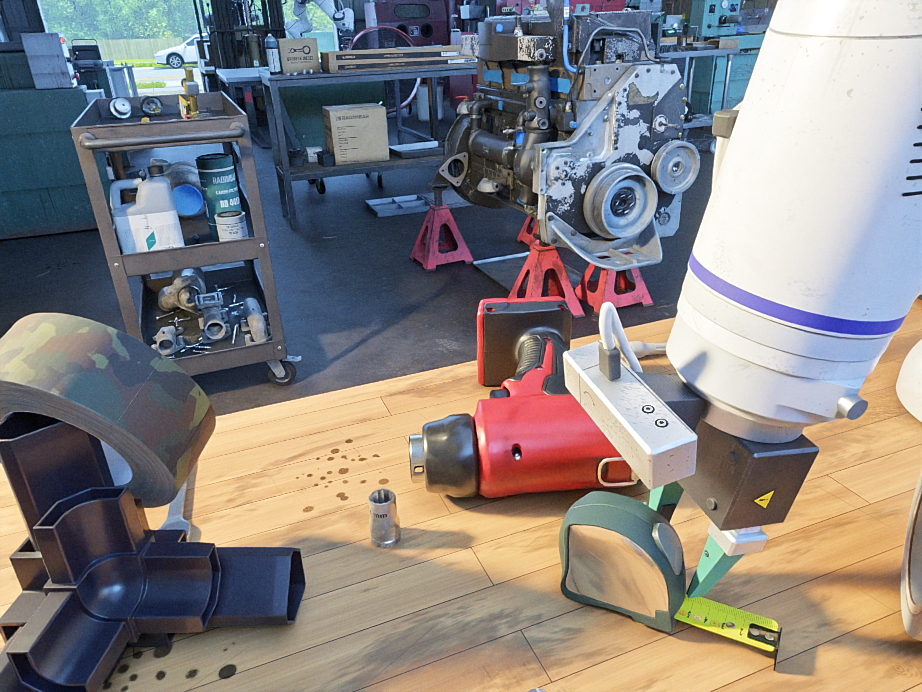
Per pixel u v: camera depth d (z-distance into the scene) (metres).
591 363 0.361
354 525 0.518
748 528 0.370
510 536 0.501
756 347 0.312
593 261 2.600
